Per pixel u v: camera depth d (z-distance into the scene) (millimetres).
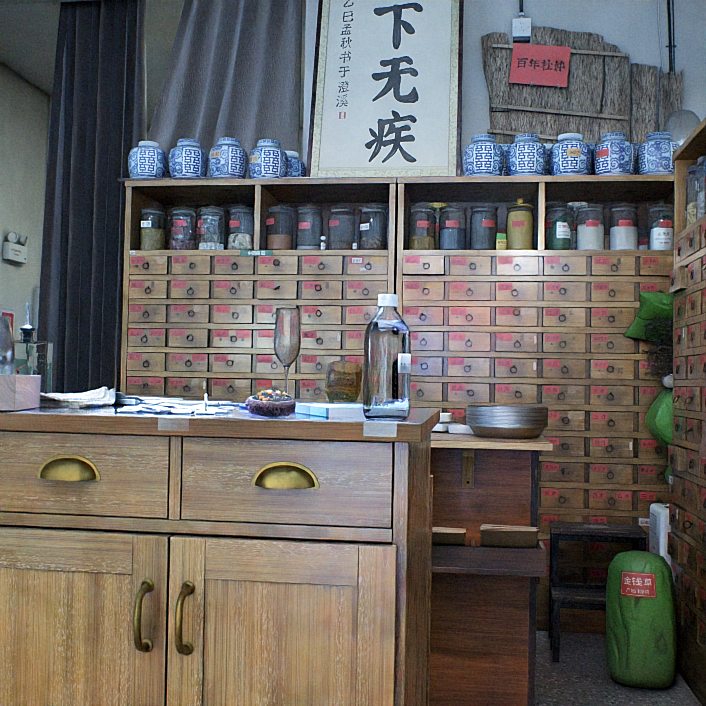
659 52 4090
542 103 4113
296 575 1288
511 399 3693
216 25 4643
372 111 3998
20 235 6389
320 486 1311
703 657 2799
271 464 1319
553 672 3118
